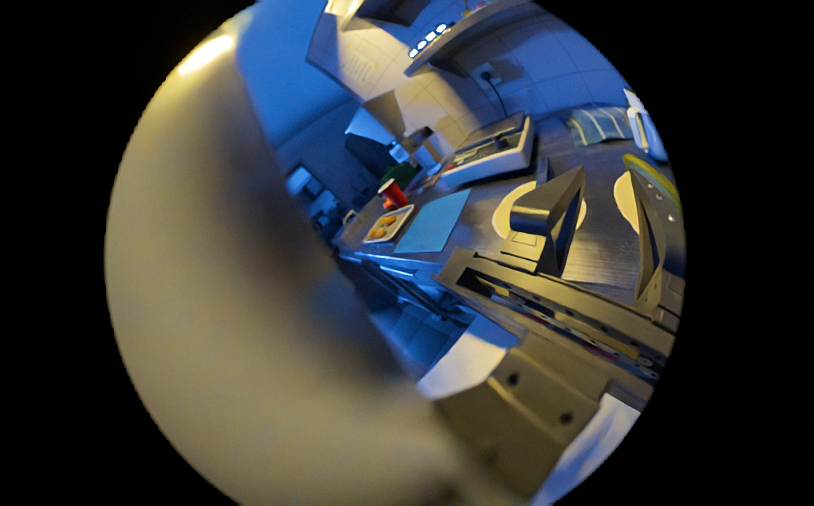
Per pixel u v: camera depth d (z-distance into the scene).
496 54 0.229
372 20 0.201
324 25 0.248
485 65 0.277
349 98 2.317
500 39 0.162
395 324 1.599
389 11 0.166
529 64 0.191
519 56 0.186
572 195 0.055
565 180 0.056
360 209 2.690
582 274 0.112
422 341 1.253
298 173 3.747
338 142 2.458
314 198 5.784
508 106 0.391
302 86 1.156
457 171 0.384
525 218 0.059
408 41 0.313
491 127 0.369
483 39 0.195
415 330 1.379
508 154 0.258
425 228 0.423
